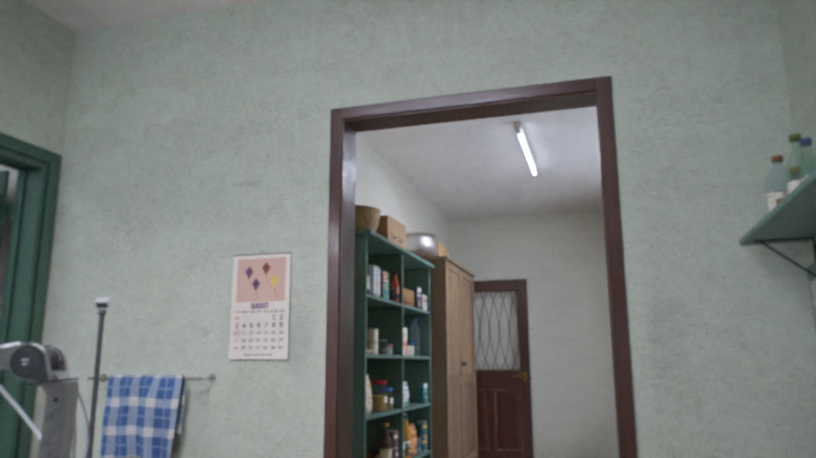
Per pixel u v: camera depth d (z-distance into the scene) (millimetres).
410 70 2851
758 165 2379
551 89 2640
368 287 3953
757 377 2249
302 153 2923
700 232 2391
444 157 5555
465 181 6288
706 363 2302
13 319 3064
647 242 2436
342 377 2703
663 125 2501
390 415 4429
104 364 3004
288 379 2735
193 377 2760
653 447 2299
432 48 2841
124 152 3206
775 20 2459
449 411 5185
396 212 5857
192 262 2976
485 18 2797
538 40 2710
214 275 2931
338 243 2775
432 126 4829
